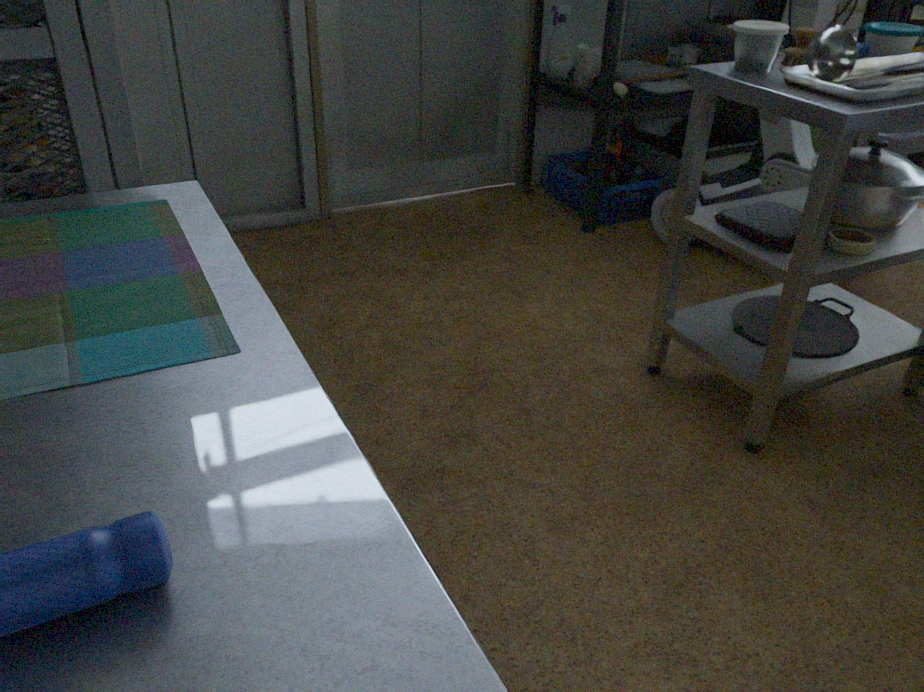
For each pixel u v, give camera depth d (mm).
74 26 684
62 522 353
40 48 681
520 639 1360
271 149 2784
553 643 1355
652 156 3174
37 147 1400
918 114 1470
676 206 1853
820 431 1892
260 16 2561
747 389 1778
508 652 1337
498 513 1624
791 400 2001
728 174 2907
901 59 1721
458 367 2095
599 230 2919
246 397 439
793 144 2580
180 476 381
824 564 1527
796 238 1560
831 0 2408
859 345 1908
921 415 1959
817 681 1306
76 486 374
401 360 2118
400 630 308
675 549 1550
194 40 2508
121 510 361
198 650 298
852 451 1829
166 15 2441
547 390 2012
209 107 2625
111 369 458
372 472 387
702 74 1675
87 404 430
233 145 2719
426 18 2831
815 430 1895
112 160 750
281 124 2758
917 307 2451
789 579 1492
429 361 2117
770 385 1707
